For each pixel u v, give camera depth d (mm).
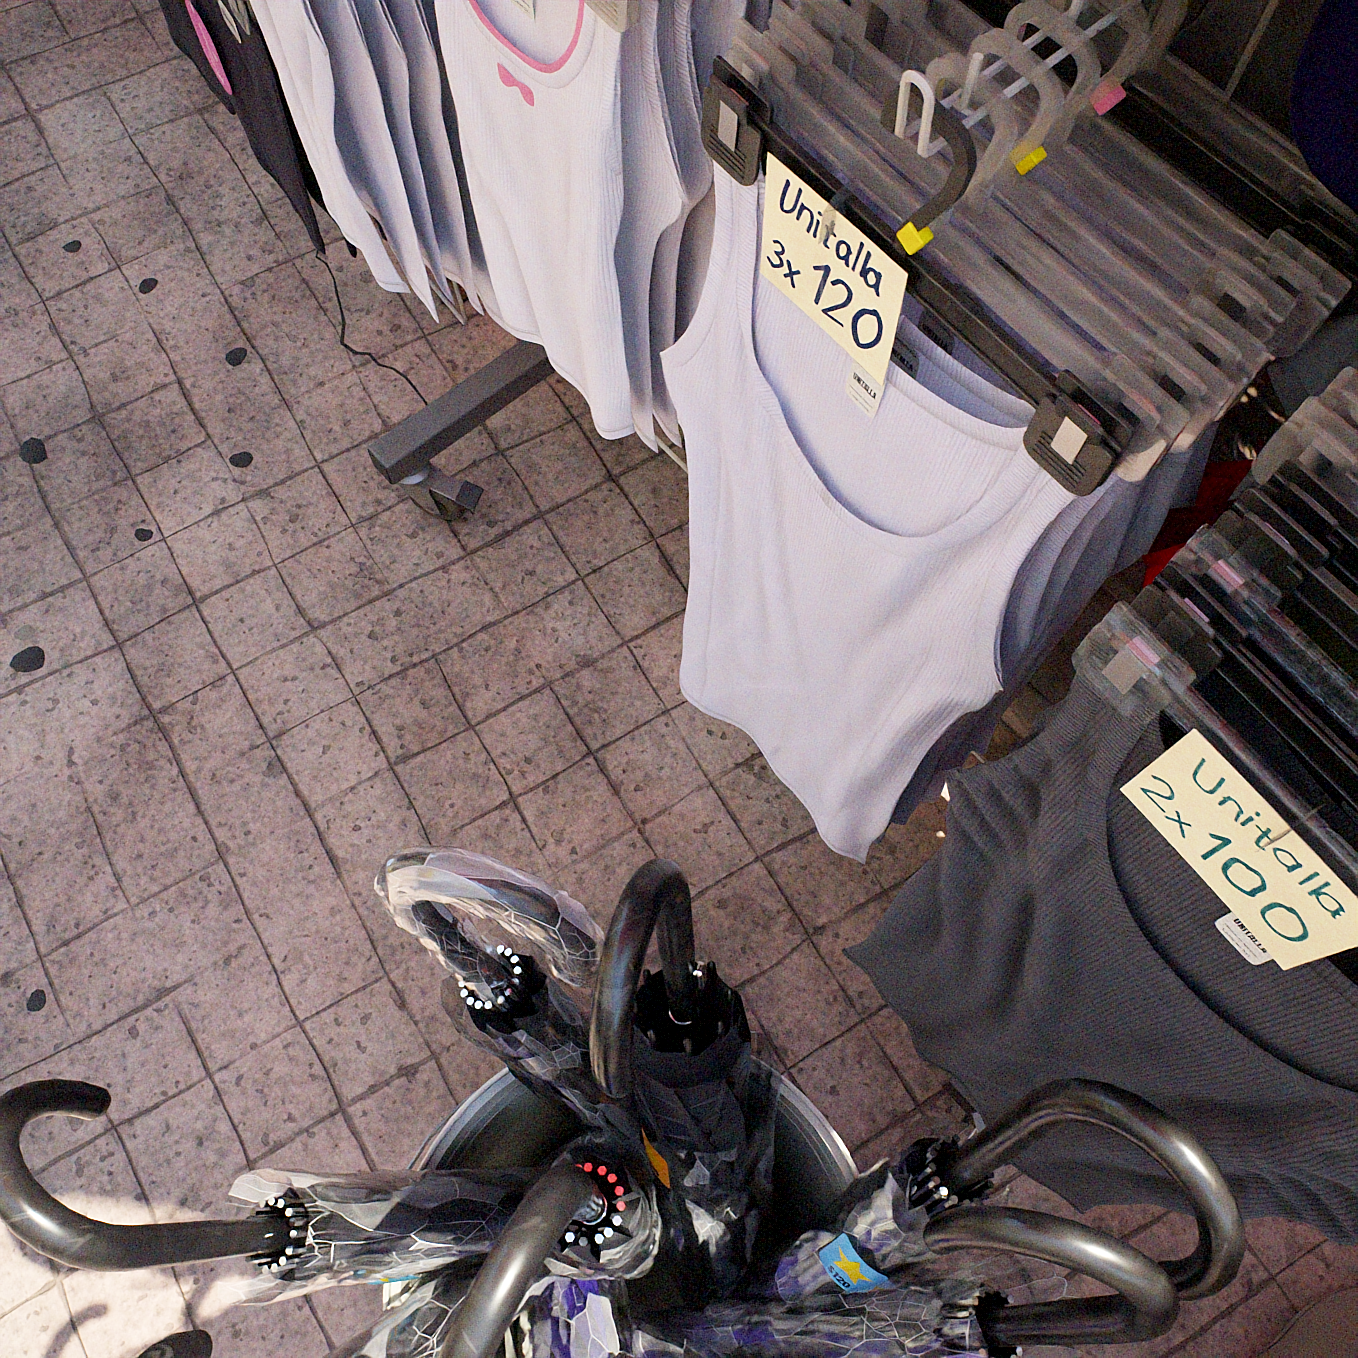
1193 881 551
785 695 1022
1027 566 670
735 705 1170
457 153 1061
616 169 723
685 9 660
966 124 489
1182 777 503
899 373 615
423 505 1582
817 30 607
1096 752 552
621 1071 560
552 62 706
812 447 734
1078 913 654
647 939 555
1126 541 762
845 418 677
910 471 655
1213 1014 589
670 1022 771
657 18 649
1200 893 551
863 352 620
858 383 645
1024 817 646
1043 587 677
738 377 733
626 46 682
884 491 688
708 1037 786
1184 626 491
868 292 586
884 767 927
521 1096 918
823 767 1057
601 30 640
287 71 1004
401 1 901
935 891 814
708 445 837
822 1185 925
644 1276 1219
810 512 766
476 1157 938
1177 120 582
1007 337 537
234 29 1181
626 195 787
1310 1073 562
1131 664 485
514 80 735
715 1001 743
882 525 714
